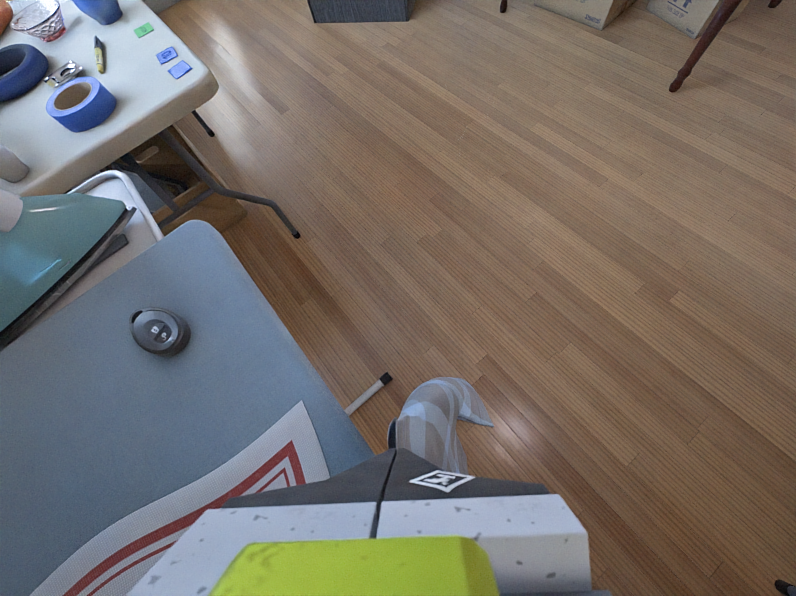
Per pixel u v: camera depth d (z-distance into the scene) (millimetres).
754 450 897
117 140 637
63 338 292
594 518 888
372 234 1343
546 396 1021
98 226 326
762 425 916
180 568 55
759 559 812
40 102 706
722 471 889
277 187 1516
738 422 927
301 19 2033
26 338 298
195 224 323
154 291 299
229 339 269
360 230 1359
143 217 358
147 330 269
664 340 1036
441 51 1730
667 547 845
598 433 963
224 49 2022
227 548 59
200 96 676
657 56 1505
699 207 1192
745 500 859
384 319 1193
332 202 1437
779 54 1412
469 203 1336
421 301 1200
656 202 1224
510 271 1198
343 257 1320
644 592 818
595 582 838
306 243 1371
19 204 282
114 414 258
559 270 1173
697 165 1260
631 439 946
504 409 1023
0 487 248
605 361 1036
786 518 835
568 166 1340
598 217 1233
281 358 257
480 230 1281
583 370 1035
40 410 268
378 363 1133
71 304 306
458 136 1484
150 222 344
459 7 1857
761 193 1180
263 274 1341
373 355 1147
